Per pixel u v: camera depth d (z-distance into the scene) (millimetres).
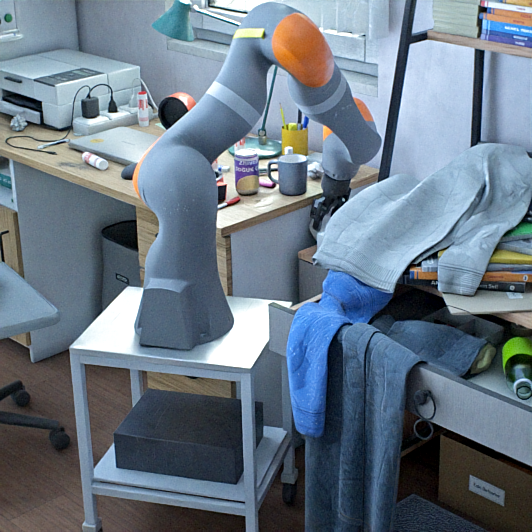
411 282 2728
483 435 2418
